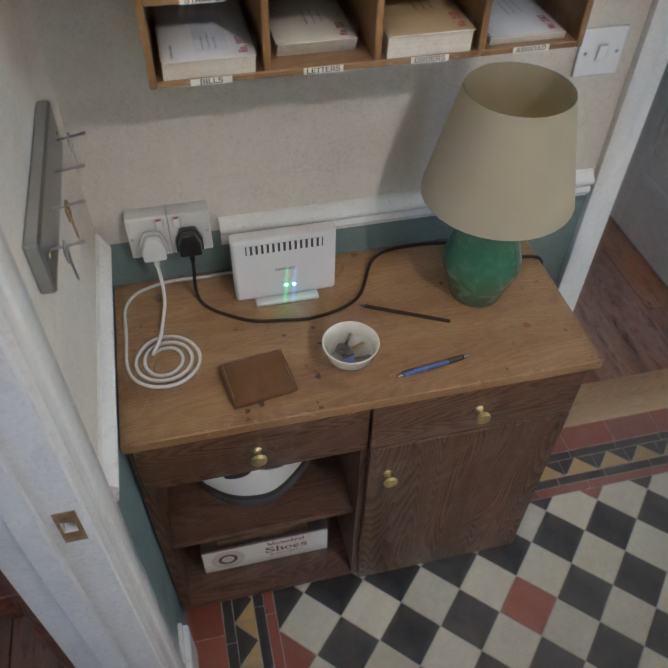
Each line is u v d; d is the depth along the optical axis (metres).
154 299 1.337
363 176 1.309
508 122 1.010
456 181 1.097
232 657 1.683
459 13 0.904
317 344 1.264
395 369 1.227
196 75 0.840
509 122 1.010
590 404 2.202
